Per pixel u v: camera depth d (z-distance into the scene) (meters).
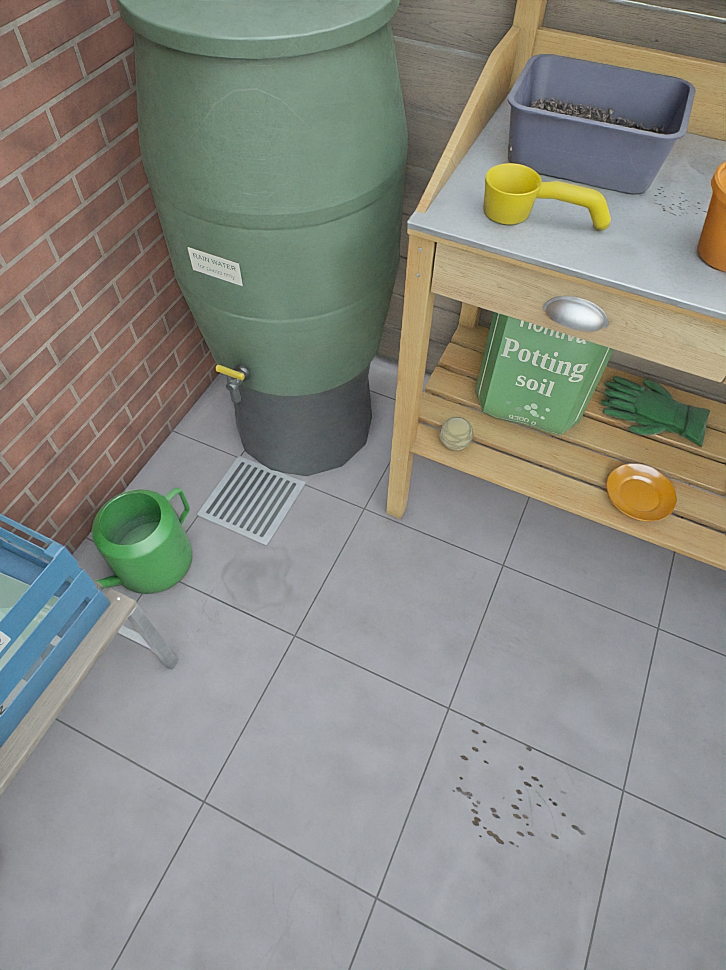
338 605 1.581
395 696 1.459
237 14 0.890
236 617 1.561
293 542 1.679
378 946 1.200
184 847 1.286
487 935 1.211
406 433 1.411
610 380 1.588
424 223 0.975
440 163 1.011
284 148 0.992
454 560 1.654
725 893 1.253
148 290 1.546
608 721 1.433
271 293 1.199
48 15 1.054
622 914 1.232
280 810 1.326
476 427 1.499
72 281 1.313
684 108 0.977
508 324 1.314
